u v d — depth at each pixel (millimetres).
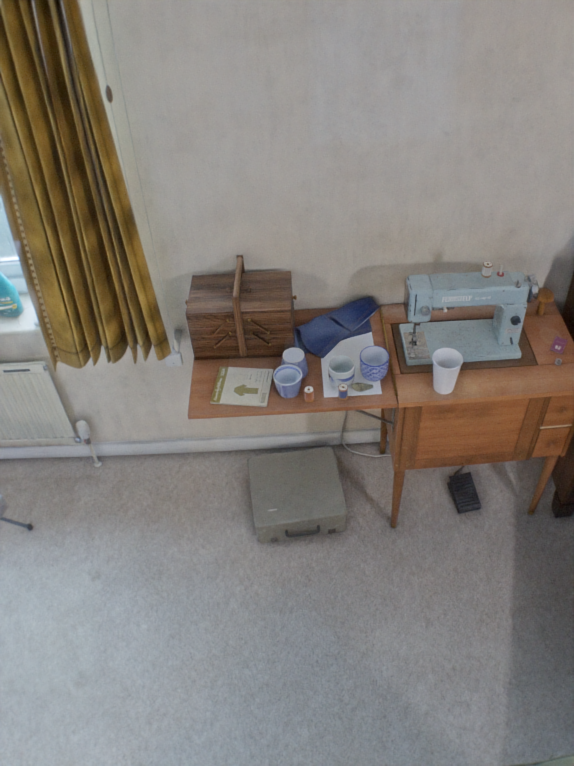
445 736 1924
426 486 2646
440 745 1903
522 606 2245
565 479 2400
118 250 1877
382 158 1931
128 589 2332
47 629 2203
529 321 2213
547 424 2104
